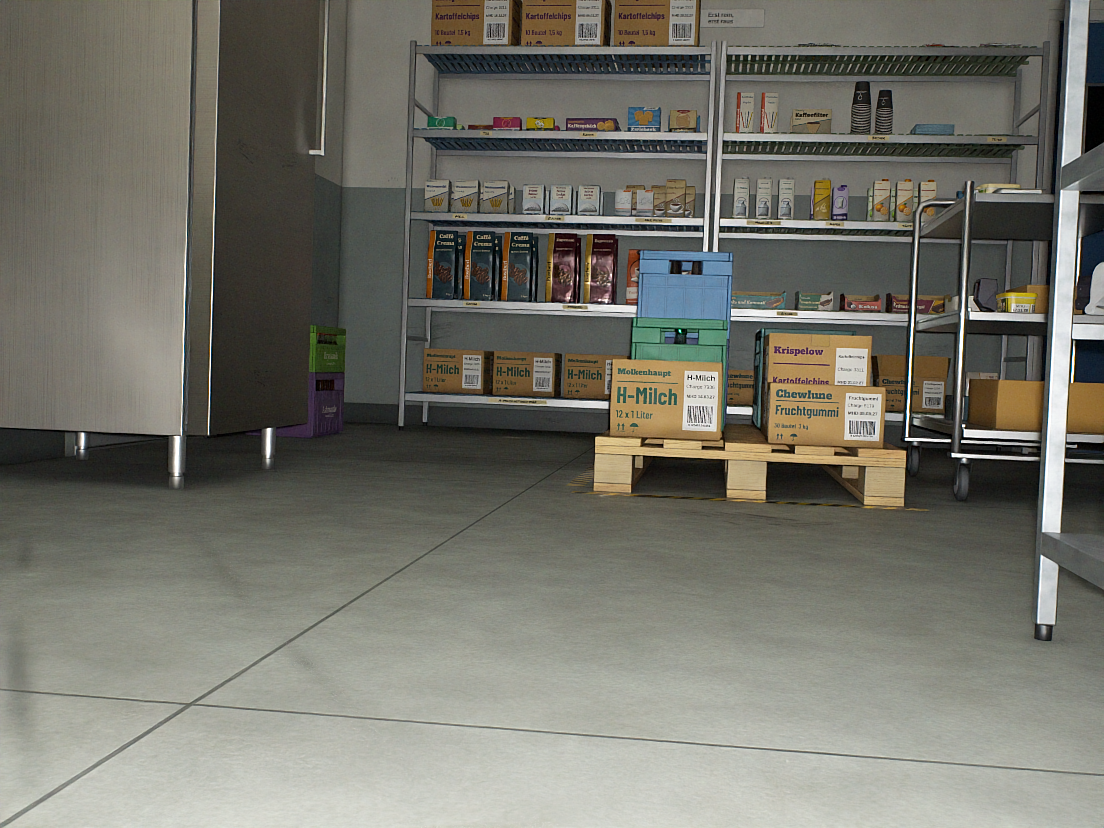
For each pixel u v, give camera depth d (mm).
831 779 976
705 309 3892
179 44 2783
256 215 3042
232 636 1393
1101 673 1370
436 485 3175
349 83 6117
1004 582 1970
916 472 4024
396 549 2077
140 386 2826
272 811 863
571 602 1668
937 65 5513
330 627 1458
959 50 5220
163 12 2786
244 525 2300
